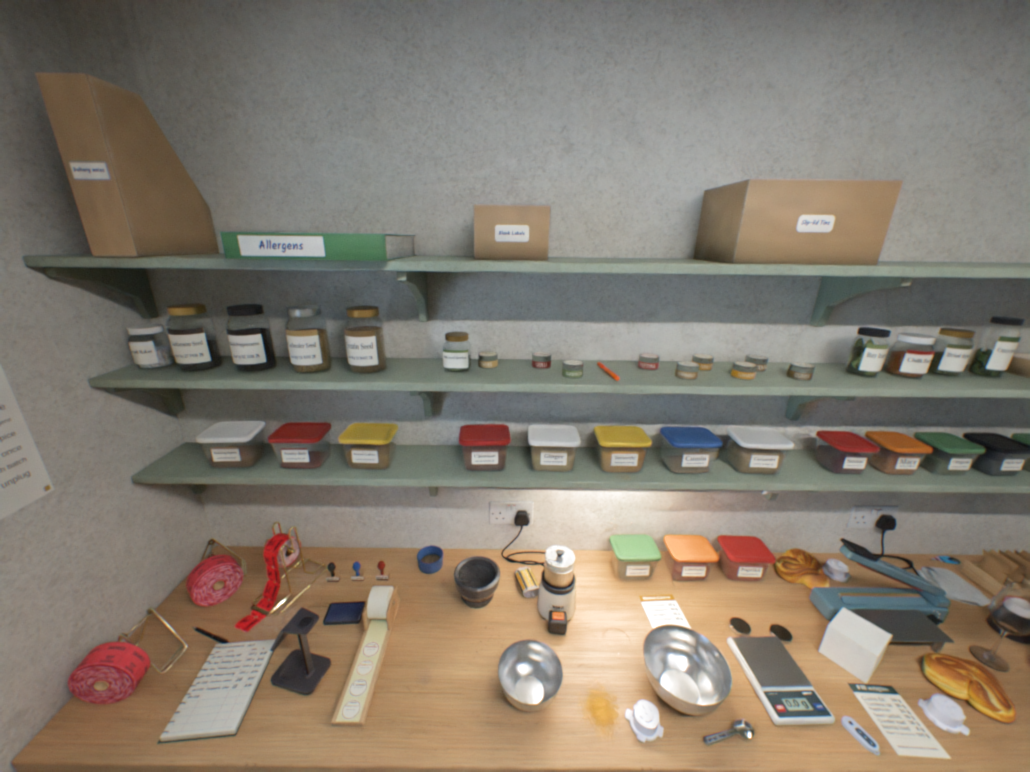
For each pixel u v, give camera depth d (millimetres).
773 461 1095
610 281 1094
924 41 913
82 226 950
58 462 905
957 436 1154
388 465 1132
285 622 1122
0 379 798
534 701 936
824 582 1235
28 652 852
